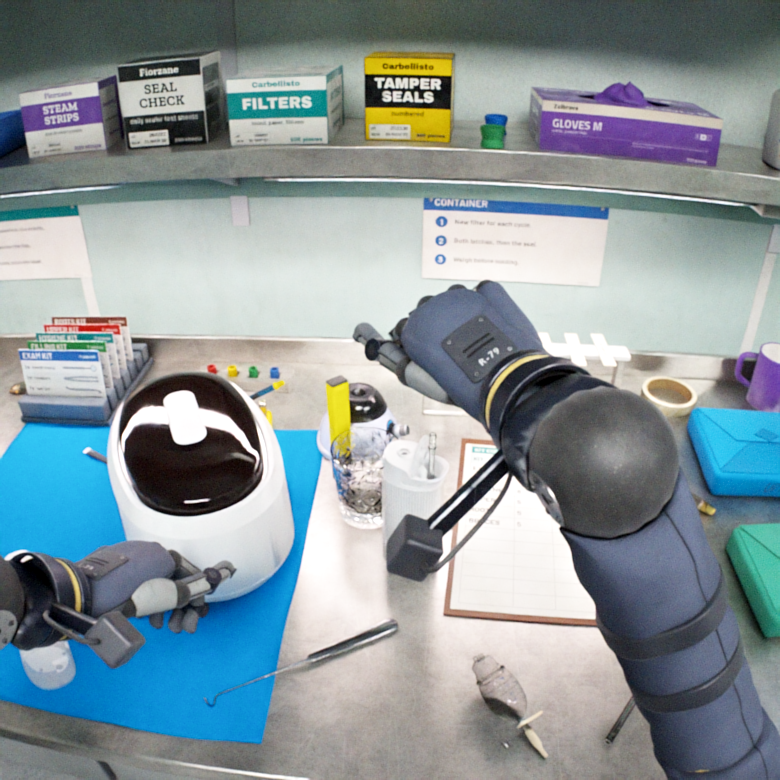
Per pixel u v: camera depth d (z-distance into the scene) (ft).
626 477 0.932
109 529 2.688
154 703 2.022
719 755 1.100
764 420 3.073
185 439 2.308
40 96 2.704
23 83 3.164
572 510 0.980
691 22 2.798
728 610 1.077
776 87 2.916
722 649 1.045
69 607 1.270
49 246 3.718
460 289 1.449
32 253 3.749
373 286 3.772
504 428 1.156
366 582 2.488
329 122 2.689
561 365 1.151
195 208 3.565
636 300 3.689
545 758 1.876
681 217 3.385
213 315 3.943
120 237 3.684
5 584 1.164
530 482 1.080
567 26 2.889
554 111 2.569
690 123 2.529
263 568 2.340
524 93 3.102
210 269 3.773
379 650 2.233
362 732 1.968
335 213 3.541
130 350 3.576
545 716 2.002
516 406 1.164
